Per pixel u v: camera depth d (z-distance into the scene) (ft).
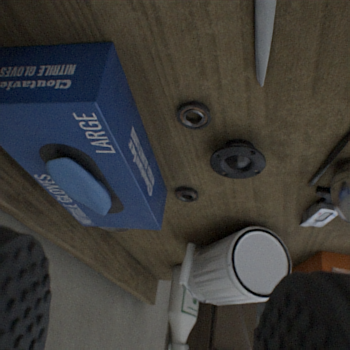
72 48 0.895
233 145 1.123
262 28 0.775
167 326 4.164
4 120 0.913
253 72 0.919
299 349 0.166
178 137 1.221
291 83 0.937
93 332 2.344
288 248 2.102
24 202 1.449
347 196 1.142
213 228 1.957
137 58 0.924
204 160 1.334
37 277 0.185
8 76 0.890
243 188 1.496
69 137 0.948
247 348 9.579
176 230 2.059
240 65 0.903
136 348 3.159
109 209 1.375
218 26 0.809
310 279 0.165
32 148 1.024
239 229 1.923
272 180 1.406
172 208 1.778
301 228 1.806
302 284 0.168
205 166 1.372
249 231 1.728
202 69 0.931
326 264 2.027
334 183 1.202
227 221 1.843
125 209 1.355
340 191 1.166
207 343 7.438
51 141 0.977
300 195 1.490
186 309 2.590
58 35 0.888
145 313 3.369
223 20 0.794
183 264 2.062
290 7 0.747
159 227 1.491
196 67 0.927
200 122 1.097
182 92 1.018
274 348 0.197
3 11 0.844
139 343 3.232
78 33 0.875
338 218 1.646
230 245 1.676
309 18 0.764
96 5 0.799
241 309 9.102
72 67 0.866
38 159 1.080
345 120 1.040
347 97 0.958
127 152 1.035
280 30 0.799
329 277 0.168
